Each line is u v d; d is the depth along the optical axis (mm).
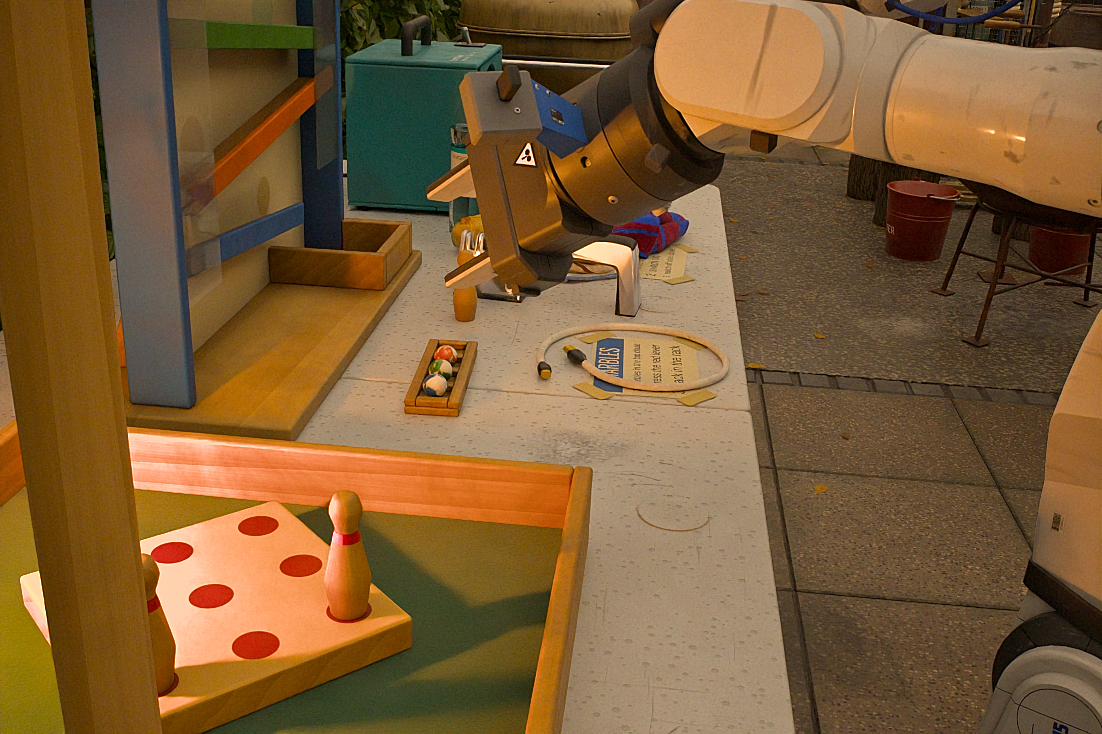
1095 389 755
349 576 634
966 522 2378
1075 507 815
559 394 1059
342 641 629
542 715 545
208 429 932
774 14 556
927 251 4159
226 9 1072
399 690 626
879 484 2523
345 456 793
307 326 1141
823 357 3230
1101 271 4160
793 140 657
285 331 1126
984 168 526
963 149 526
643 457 943
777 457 2627
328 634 634
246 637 628
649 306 1296
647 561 794
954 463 2634
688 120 619
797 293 3759
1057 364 3257
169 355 932
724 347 1185
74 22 171
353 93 1563
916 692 1847
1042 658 816
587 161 661
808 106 547
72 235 180
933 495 2484
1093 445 776
